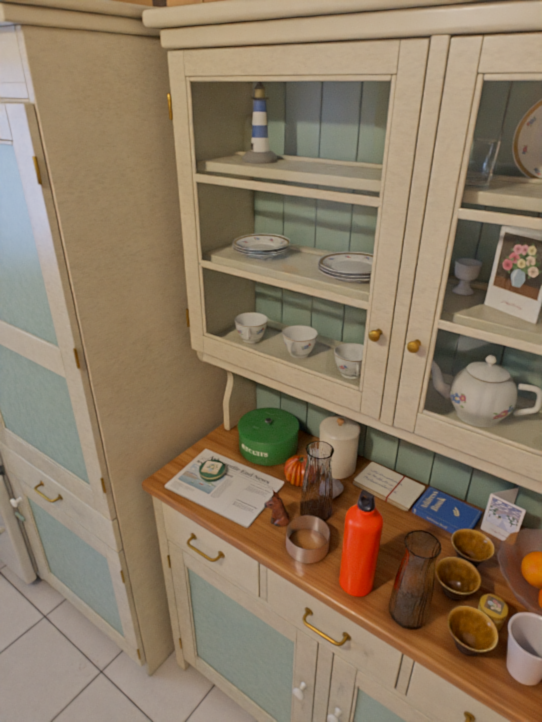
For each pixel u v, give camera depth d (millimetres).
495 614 975
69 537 1660
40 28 866
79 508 1481
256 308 1488
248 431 1434
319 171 995
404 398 996
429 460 1326
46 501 1635
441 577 1066
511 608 1041
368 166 1040
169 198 1208
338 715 1244
